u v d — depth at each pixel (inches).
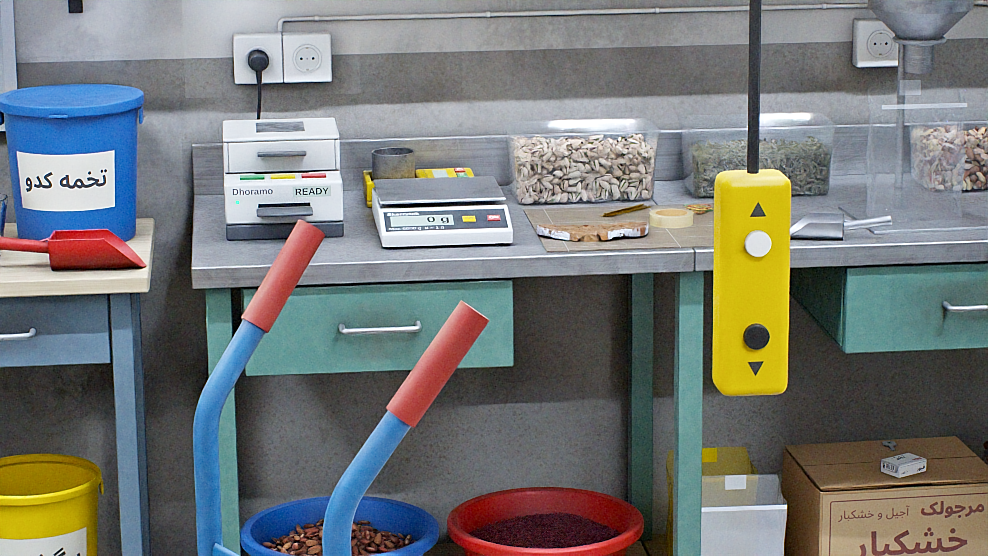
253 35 171.63
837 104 178.53
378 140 174.91
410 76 174.79
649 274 177.18
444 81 175.13
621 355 181.22
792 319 181.96
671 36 176.09
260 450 180.01
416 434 180.97
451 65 174.91
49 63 171.91
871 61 176.49
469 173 172.01
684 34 176.16
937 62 178.59
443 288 155.99
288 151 162.61
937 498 168.71
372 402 180.06
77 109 162.55
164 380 178.04
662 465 183.54
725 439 183.58
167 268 176.16
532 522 175.41
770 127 177.95
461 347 92.09
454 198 160.65
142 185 174.58
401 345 156.57
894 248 158.18
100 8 171.40
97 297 159.58
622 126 175.10
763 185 82.23
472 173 172.20
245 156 162.61
